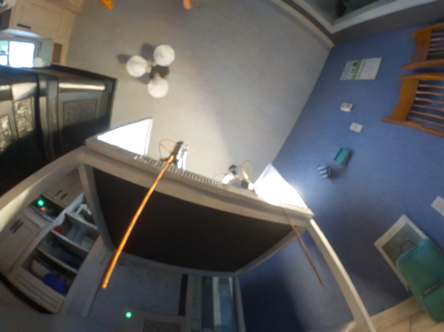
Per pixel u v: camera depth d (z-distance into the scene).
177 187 0.411
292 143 1.590
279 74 1.287
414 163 0.289
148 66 1.069
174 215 0.542
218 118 1.577
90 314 0.362
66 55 0.810
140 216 0.545
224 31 1.021
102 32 0.811
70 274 0.800
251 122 1.616
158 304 0.663
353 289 0.243
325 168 0.916
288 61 1.191
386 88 0.450
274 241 0.727
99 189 0.455
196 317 2.040
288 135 1.713
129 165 0.390
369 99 0.617
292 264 0.983
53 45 0.546
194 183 0.427
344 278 0.293
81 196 1.279
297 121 1.580
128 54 1.055
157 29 0.945
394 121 0.390
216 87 1.377
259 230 0.637
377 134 0.563
